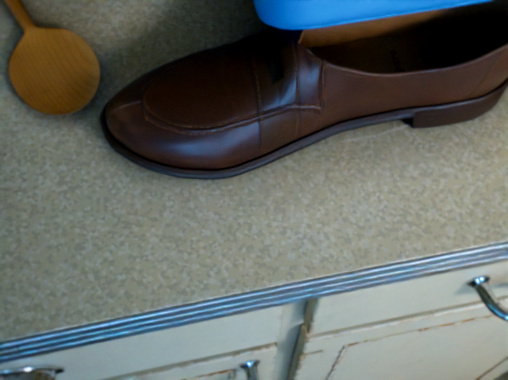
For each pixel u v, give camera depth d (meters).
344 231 0.453
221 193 0.464
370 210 0.460
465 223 0.457
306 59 0.432
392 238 0.451
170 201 0.461
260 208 0.459
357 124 0.476
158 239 0.447
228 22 0.537
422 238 0.451
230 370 0.693
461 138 0.490
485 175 0.475
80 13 0.538
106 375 0.611
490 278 0.592
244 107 0.444
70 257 0.440
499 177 0.475
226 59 0.460
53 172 0.470
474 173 0.476
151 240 0.447
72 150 0.478
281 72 0.436
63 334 0.418
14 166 0.471
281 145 0.470
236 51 0.464
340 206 0.461
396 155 0.482
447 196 0.467
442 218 0.459
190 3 0.546
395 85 0.442
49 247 0.443
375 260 0.443
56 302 0.426
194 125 0.446
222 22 0.537
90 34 0.528
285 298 0.451
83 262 0.439
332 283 0.444
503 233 0.454
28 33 0.515
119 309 0.424
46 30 0.517
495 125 0.496
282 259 0.442
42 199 0.460
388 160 0.480
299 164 0.477
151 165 0.458
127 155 0.460
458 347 0.851
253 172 0.473
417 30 0.495
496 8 0.470
